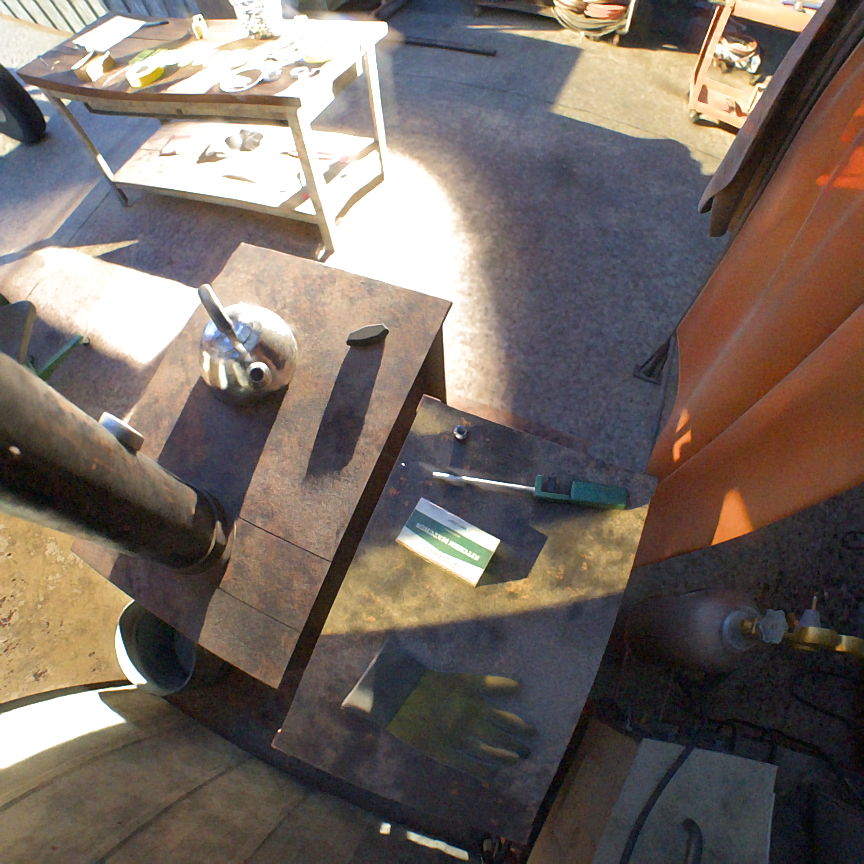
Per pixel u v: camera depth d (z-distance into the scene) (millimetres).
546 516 713
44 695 1003
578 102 2641
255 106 1471
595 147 2454
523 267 2107
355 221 2223
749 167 982
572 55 2912
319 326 1004
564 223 2214
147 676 1213
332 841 997
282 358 907
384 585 676
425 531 670
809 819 900
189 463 889
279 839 913
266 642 765
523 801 550
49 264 2228
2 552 792
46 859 655
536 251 2144
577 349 1950
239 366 852
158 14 2928
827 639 617
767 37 3296
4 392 339
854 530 1632
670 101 2709
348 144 2145
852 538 1619
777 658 1459
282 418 925
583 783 831
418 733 584
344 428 917
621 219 2233
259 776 1200
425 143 2451
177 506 671
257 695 1442
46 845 672
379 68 2816
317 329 1001
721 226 1176
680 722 1297
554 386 1887
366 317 1011
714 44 2043
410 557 691
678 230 2217
